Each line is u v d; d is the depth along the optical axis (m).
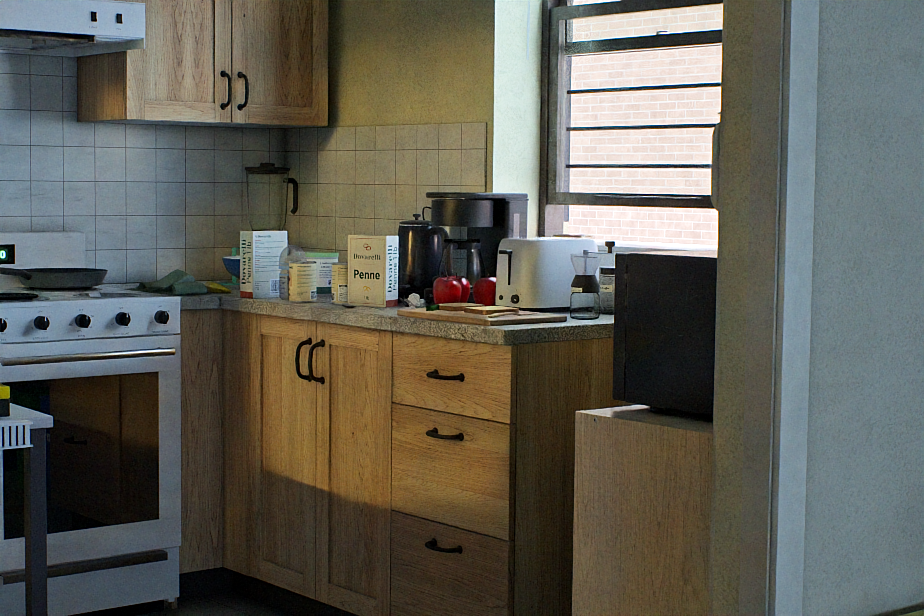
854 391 2.436
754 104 2.320
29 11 4.513
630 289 2.795
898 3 2.439
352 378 4.314
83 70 5.074
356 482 4.319
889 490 2.508
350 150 5.314
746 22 2.325
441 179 4.954
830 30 2.344
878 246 2.449
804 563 2.390
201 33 5.017
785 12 2.276
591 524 2.777
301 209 5.549
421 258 4.716
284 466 4.587
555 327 3.882
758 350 2.333
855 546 2.464
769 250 2.310
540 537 3.899
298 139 5.546
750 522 2.358
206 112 5.038
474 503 3.929
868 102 2.410
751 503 2.355
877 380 2.469
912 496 2.546
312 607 4.637
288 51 5.218
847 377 2.423
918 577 2.571
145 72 4.907
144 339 4.575
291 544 4.576
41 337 4.386
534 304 4.205
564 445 3.927
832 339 2.395
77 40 4.662
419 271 4.714
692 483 2.593
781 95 2.287
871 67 2.409
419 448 4.088
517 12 4.789
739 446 2.368
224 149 5.463
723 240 2.376
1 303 4.312
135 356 4.495
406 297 4.710
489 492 3.883
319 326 4.409
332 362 4.382
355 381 4.304
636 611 2.701
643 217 14.192
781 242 2.299
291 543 4.575
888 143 2.447
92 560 4.524
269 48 5.173
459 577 3.985
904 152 2.473
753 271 2.334
